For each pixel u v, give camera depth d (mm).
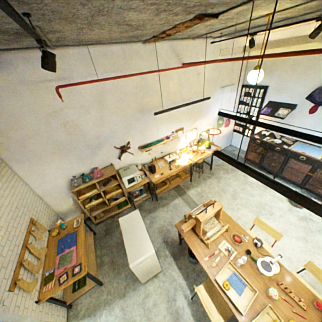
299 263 2282
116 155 3072
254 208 3165
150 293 2186
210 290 1824
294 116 3416
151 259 1980
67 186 2811
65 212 3050
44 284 1840
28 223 2100
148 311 2029
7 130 1986
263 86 3718
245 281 1648
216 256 1891
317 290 2012
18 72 1796
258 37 3458
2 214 1751
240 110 4533
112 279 2386
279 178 3804
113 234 3035
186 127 3802
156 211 3387
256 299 1524
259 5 1260
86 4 810
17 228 1877
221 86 3793
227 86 3895
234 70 3774
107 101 2491
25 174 2341
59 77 2020
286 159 3324
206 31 2190
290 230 2704
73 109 2280
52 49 1759
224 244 1991
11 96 1858
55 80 2012
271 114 3520
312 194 3291
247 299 1526
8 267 1553
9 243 1680
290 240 2566
